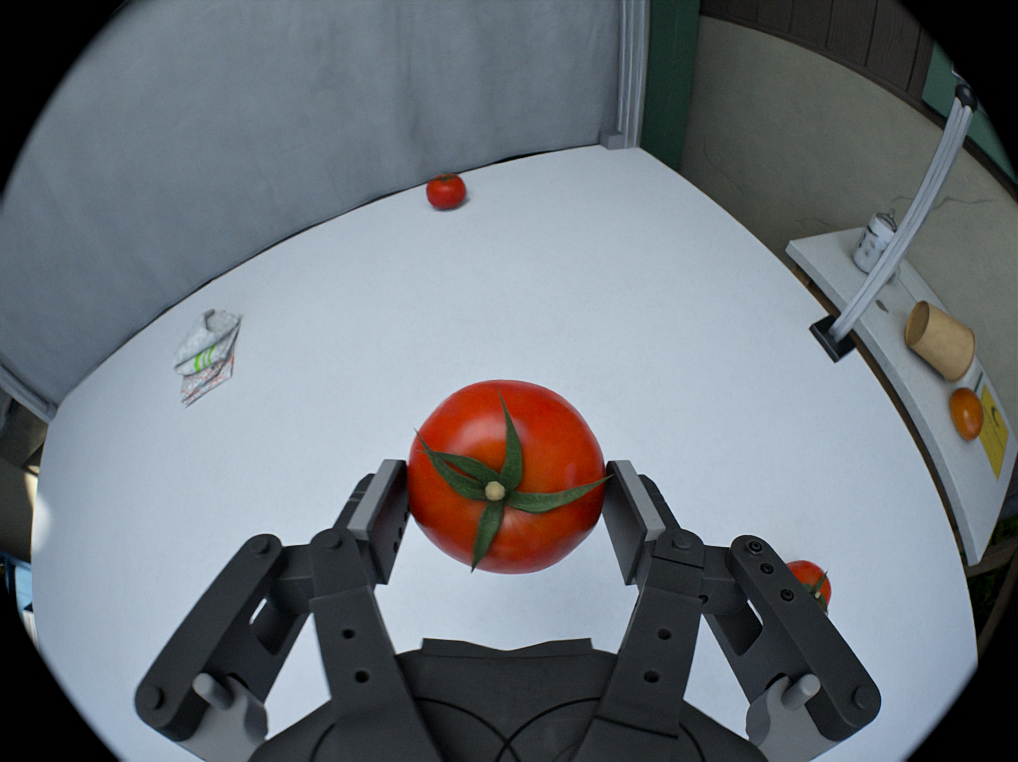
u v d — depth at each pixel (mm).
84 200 271
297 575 68
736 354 366
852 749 108
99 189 281
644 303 414
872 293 269
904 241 201
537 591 269
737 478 297
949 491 267
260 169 462
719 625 69
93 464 365
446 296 447
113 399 442
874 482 263
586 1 387
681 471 309
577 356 383
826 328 359
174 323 519
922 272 475
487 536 94
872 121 423
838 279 479
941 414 316
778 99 673
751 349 368
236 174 442
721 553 76
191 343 388
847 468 279
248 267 561
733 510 282
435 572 283
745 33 608
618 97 566
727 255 451
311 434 363
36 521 287
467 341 407
